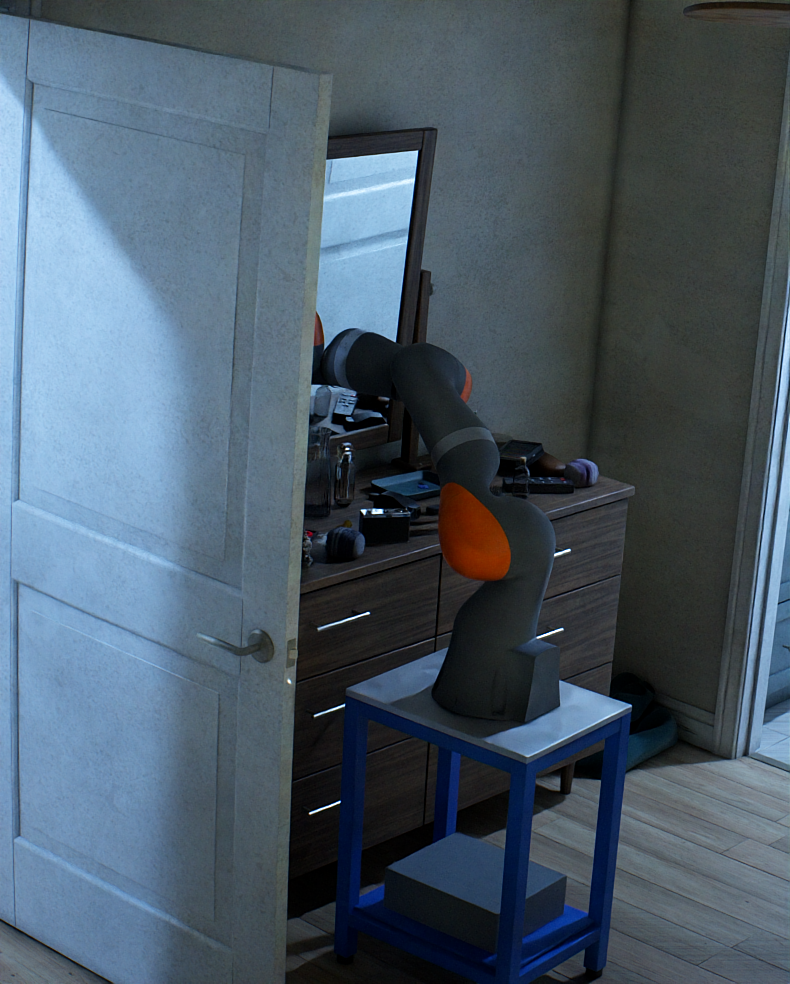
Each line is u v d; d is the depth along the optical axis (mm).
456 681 4616
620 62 6082
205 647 4238
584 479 5576
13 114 4366
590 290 6179
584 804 5748
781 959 5029
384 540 5029
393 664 5031
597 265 6182
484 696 4593
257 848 4234
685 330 6072
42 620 4506
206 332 4134
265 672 4156
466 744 4513
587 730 4612
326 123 3945
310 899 5066
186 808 4336
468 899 4660
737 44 5878
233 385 4116
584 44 5942
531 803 4479
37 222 4369
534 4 5746
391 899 4763
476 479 4627
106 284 4271
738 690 6083
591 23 5948
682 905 5249
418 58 5438
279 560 4097
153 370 4226
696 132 5983
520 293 5937
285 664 4128
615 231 6176
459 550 4533
